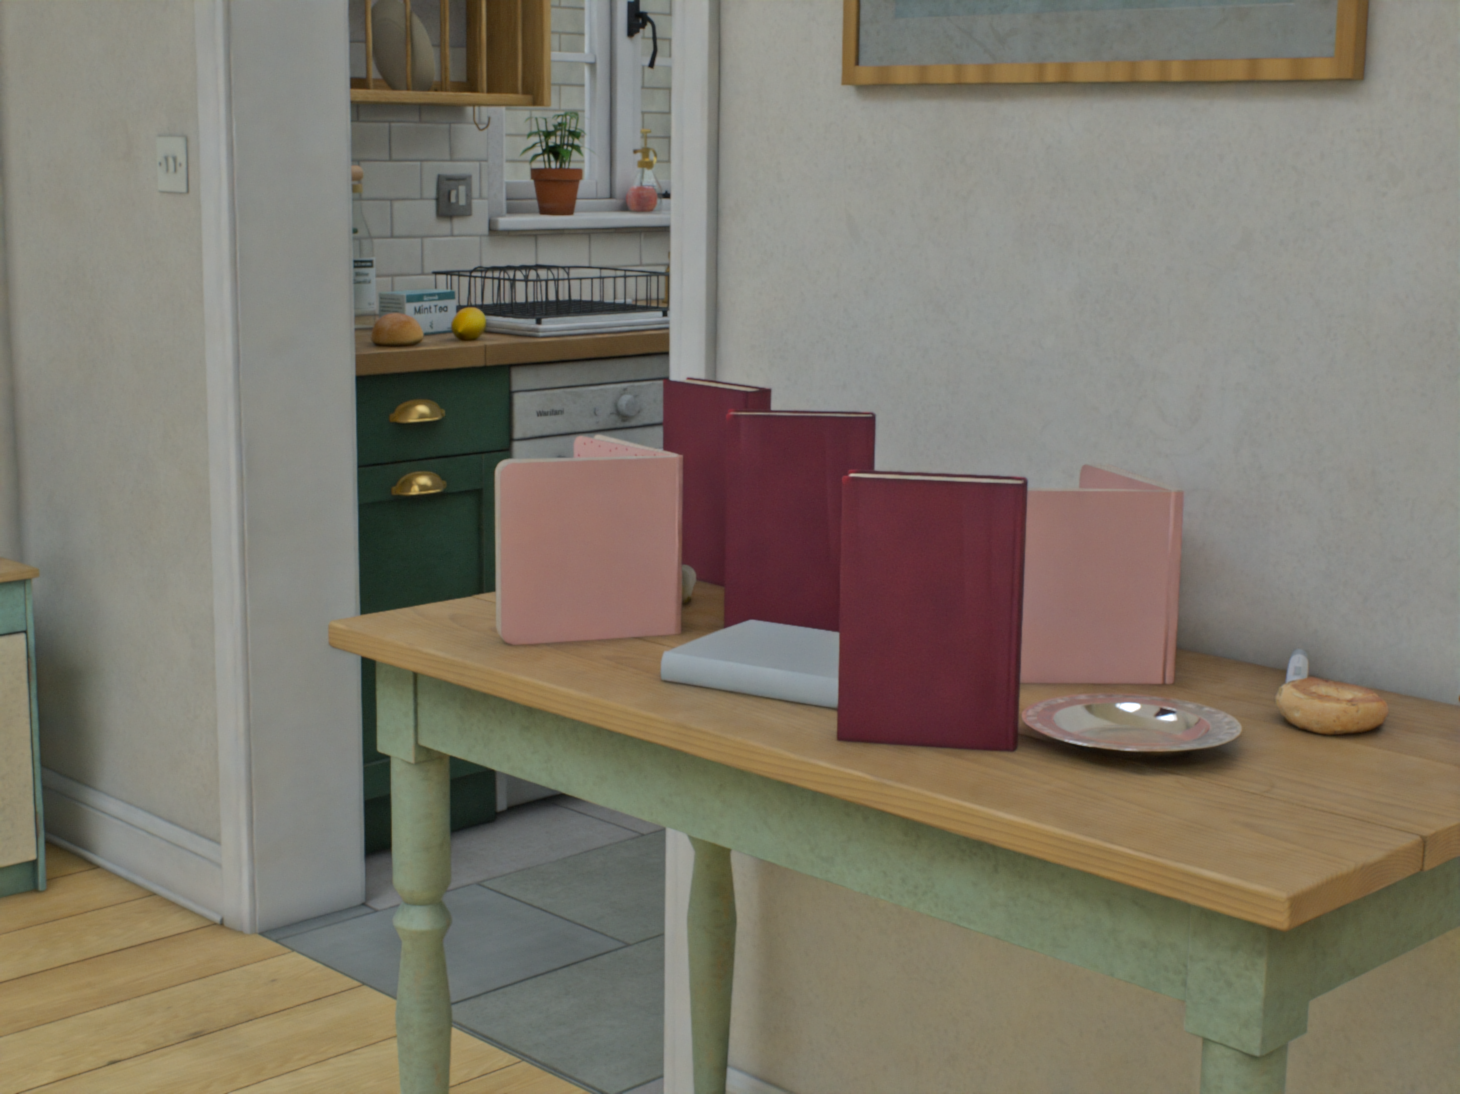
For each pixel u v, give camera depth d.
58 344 3.748
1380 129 1.956
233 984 3.303
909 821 1.740
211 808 3.572
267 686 3.459
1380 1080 2.076
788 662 1.962
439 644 2.130
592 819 4.127
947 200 2.319
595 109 5.004
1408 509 1.982
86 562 3.772
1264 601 2.102
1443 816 1.624
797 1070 2.651
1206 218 2.095
